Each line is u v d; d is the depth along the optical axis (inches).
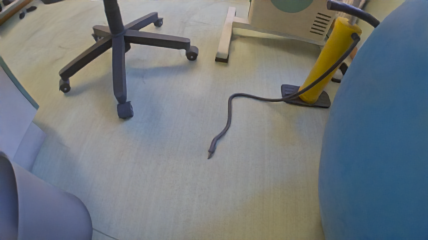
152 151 18.88
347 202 5.24
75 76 24.02
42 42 29.00
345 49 18.67
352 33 16.80
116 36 23.21
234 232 14.19
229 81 28.27
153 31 35.40
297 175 19.21
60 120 18.17
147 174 16.92
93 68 25.94
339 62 17.18
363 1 31.49
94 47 22.09
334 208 6.14
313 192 17.77
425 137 2.90
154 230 12.98
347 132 6.77
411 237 2.03
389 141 4.16
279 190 17.80
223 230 14.22
